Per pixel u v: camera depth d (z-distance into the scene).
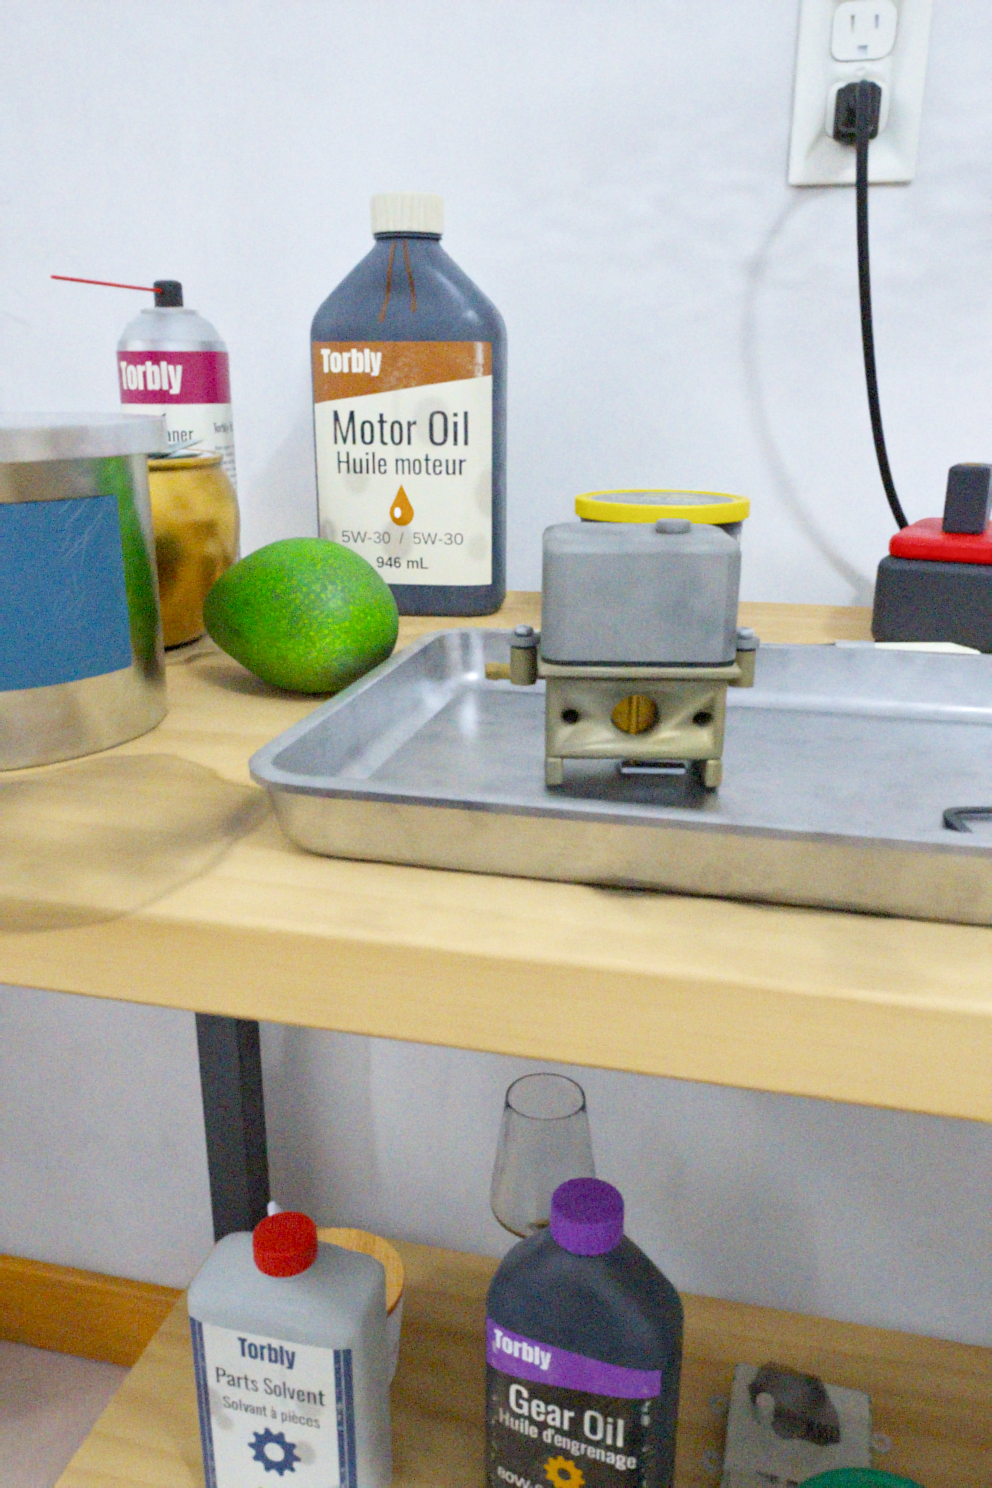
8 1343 1.114
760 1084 0.285
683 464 0.740
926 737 0.453
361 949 0.302
